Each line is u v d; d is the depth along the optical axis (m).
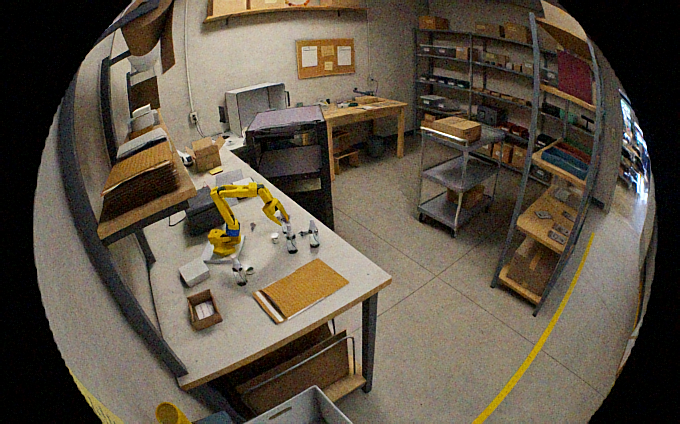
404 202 3.115
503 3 2.684
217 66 2.678
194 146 1.888
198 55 2.466
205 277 0.965
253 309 0.858
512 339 1.632
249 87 2.868
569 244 1.378
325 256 1.054
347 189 3.398
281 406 0.857
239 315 0.837
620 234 2.389
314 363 1.144
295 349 1.185
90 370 0.196
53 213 0.235
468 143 2.017
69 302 0.227
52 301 0.161
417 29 3.850
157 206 0.442
